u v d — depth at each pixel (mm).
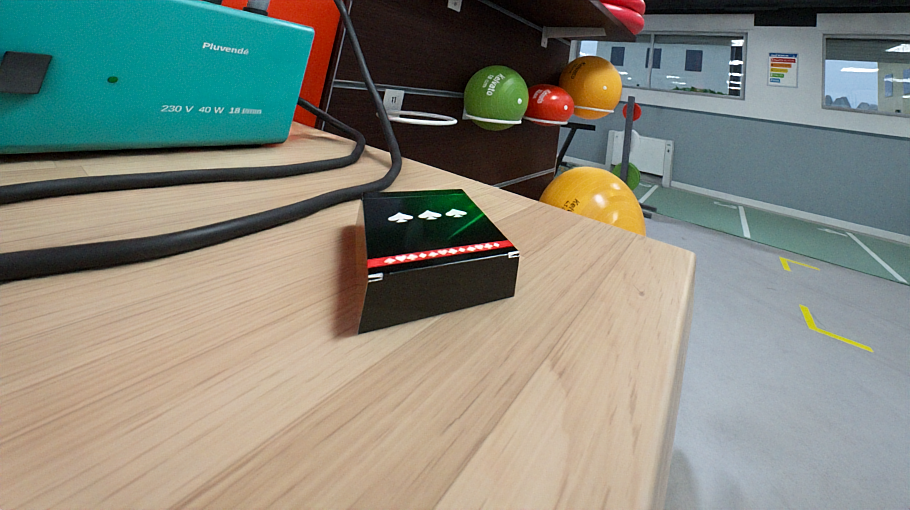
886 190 3449
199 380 87
